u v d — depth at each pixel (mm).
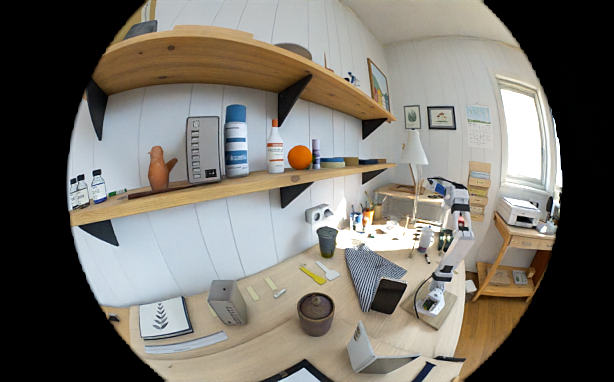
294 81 385
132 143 173
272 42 400
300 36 476
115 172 137
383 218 917
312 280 451
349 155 826
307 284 431
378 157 1137
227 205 405
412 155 497
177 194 161
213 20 215
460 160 953
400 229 760
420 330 186
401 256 527
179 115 266
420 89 1097
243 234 448
